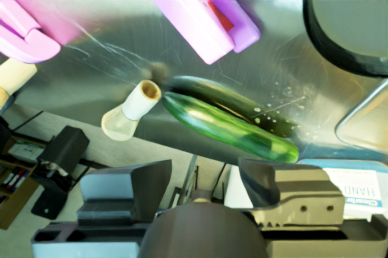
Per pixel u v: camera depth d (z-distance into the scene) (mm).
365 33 97
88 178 118
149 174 143
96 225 117
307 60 208
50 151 2443
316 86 228
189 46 231
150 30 228
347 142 278
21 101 439
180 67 258
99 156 3276
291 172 113
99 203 122
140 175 131
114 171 120
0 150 1932
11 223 2981
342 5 91
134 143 2596
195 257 67
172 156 2600
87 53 280
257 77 240
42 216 3007
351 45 102
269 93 253
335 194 103
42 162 2485
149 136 413
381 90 209
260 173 137
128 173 117
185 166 2728
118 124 319
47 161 2482
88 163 3526
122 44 253
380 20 92
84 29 250
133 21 225
